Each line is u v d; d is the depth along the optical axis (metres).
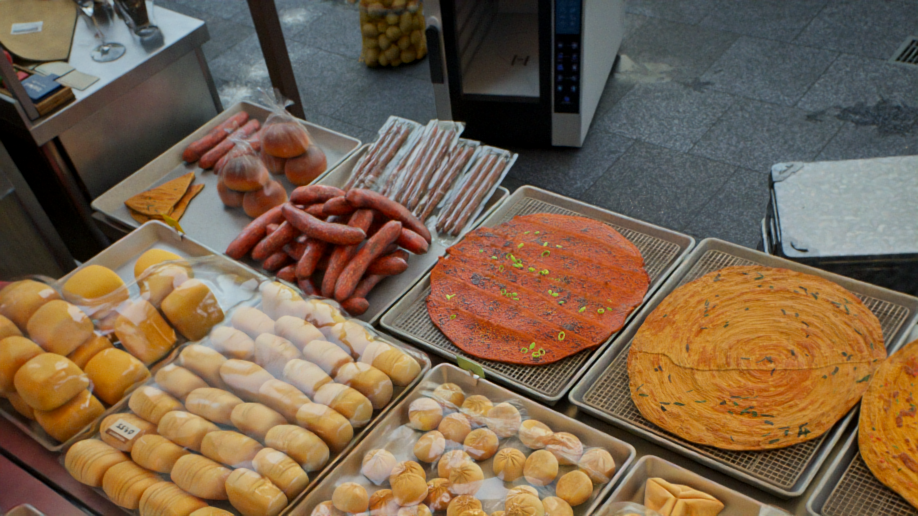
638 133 3.135
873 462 1.337
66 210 2.161
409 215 1.794
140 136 2.129
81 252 2.308
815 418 1.400
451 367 1.496
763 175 2.902
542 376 1.576
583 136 3.076
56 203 2.168
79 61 2.075
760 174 2.907
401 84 3.534
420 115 3.381
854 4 3.448
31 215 2.006
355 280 1.667
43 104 1.932
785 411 1.417
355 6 3.974
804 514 1.338
